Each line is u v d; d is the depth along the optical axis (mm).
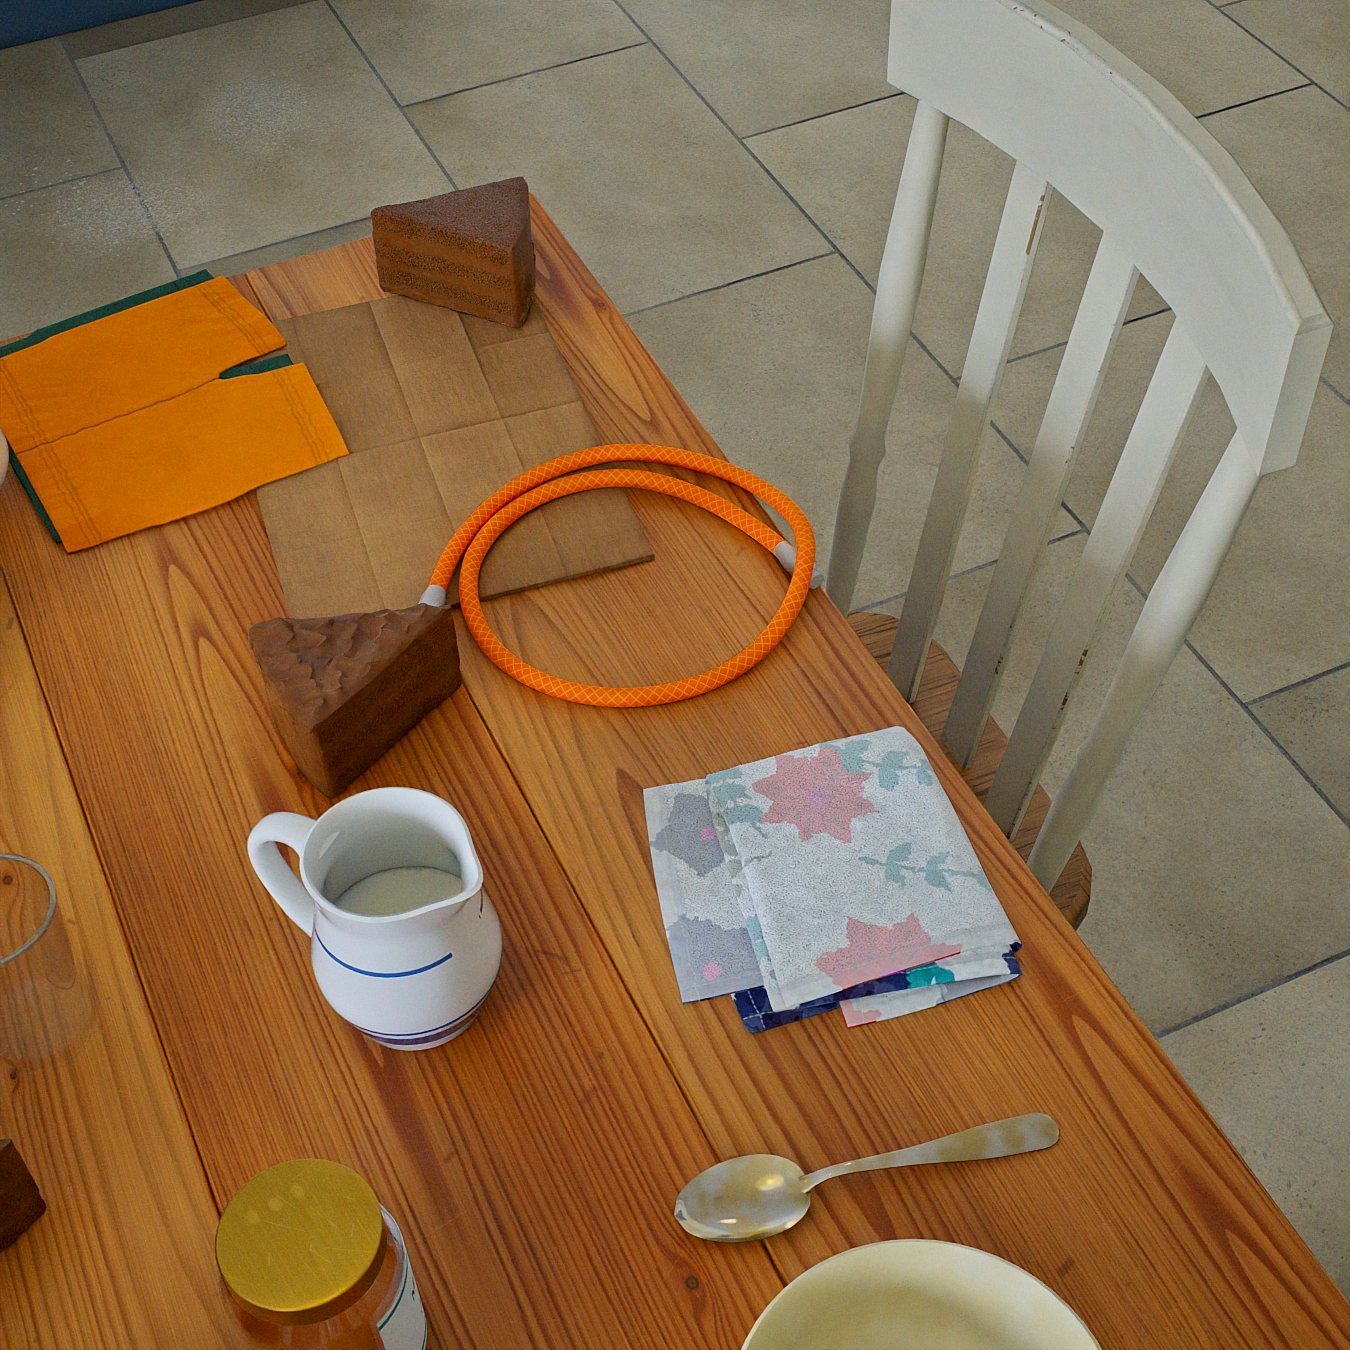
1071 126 1141
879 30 2989
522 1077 927
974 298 2543
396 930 857
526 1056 935
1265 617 2153
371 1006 892
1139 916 1895
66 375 1275
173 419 1243
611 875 1004
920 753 1029
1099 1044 930
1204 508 1062
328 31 3033
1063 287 2554
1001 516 2271
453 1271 864
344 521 1180
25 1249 876
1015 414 2389
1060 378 1230
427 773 1053
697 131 2819
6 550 1177
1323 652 2116
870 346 1365
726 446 2365
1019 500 1300
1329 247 2595
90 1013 958
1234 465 1036
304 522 1180
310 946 980
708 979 957
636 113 2855
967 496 1354
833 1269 789
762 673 1094
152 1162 903
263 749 1067
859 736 1034
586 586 1143
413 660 1040
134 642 1124
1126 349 2466
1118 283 1156
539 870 1008
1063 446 1241
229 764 1061
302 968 972
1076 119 1133
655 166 2764
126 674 1107
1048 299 2538
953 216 2664
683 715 1075
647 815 1024
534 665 1103
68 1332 850
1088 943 1876
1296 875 1922
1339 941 1869
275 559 1159
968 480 1344
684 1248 868
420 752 1063
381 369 1274
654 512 1183
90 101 2922
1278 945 1868
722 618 1123
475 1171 895
